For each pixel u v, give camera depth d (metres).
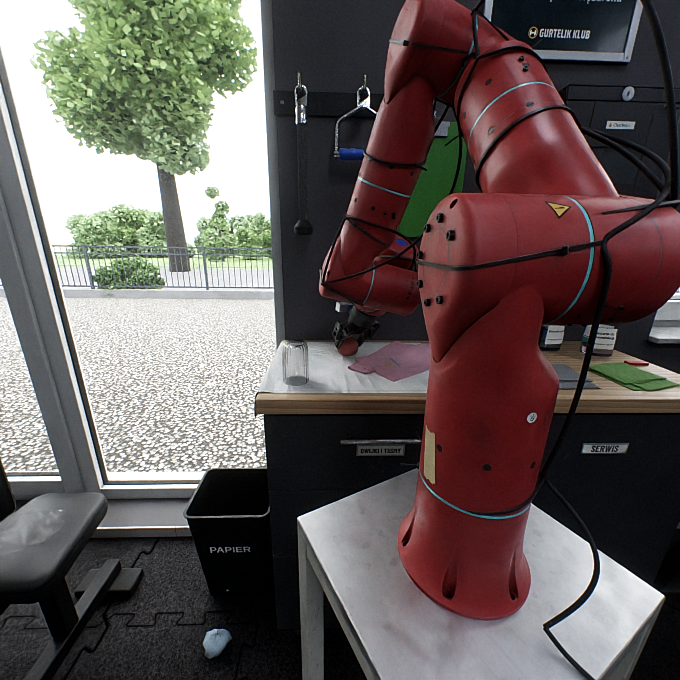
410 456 0.792
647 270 0.260
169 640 1.043
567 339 1.193
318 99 0.933
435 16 0.416
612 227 0.255
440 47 0.434
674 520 0.882
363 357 0.932
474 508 0.325
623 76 0.946
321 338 1.162
